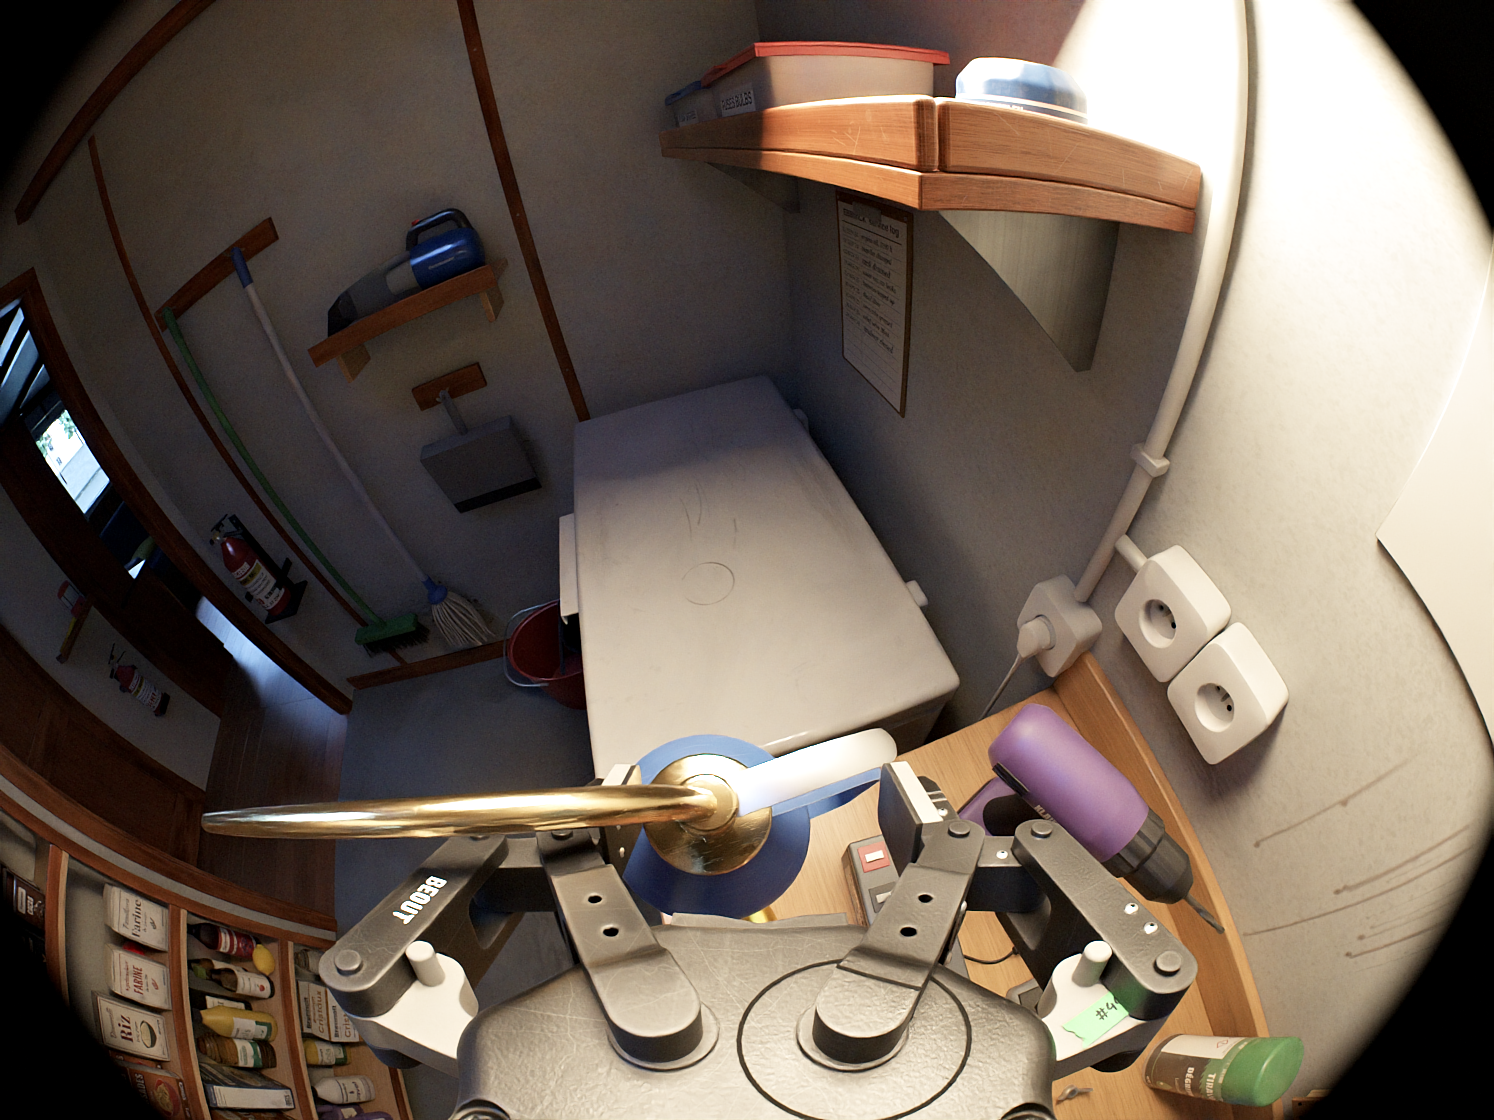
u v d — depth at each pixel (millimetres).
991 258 263
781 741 569
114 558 1076
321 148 548
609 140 756
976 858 79
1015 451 499
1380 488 107
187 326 625
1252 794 212
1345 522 138
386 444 1057
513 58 578
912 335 640
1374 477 111
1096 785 231
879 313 700
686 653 673
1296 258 124
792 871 155
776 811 141
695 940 65
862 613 679
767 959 60
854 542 770
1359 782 108
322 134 528
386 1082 538
